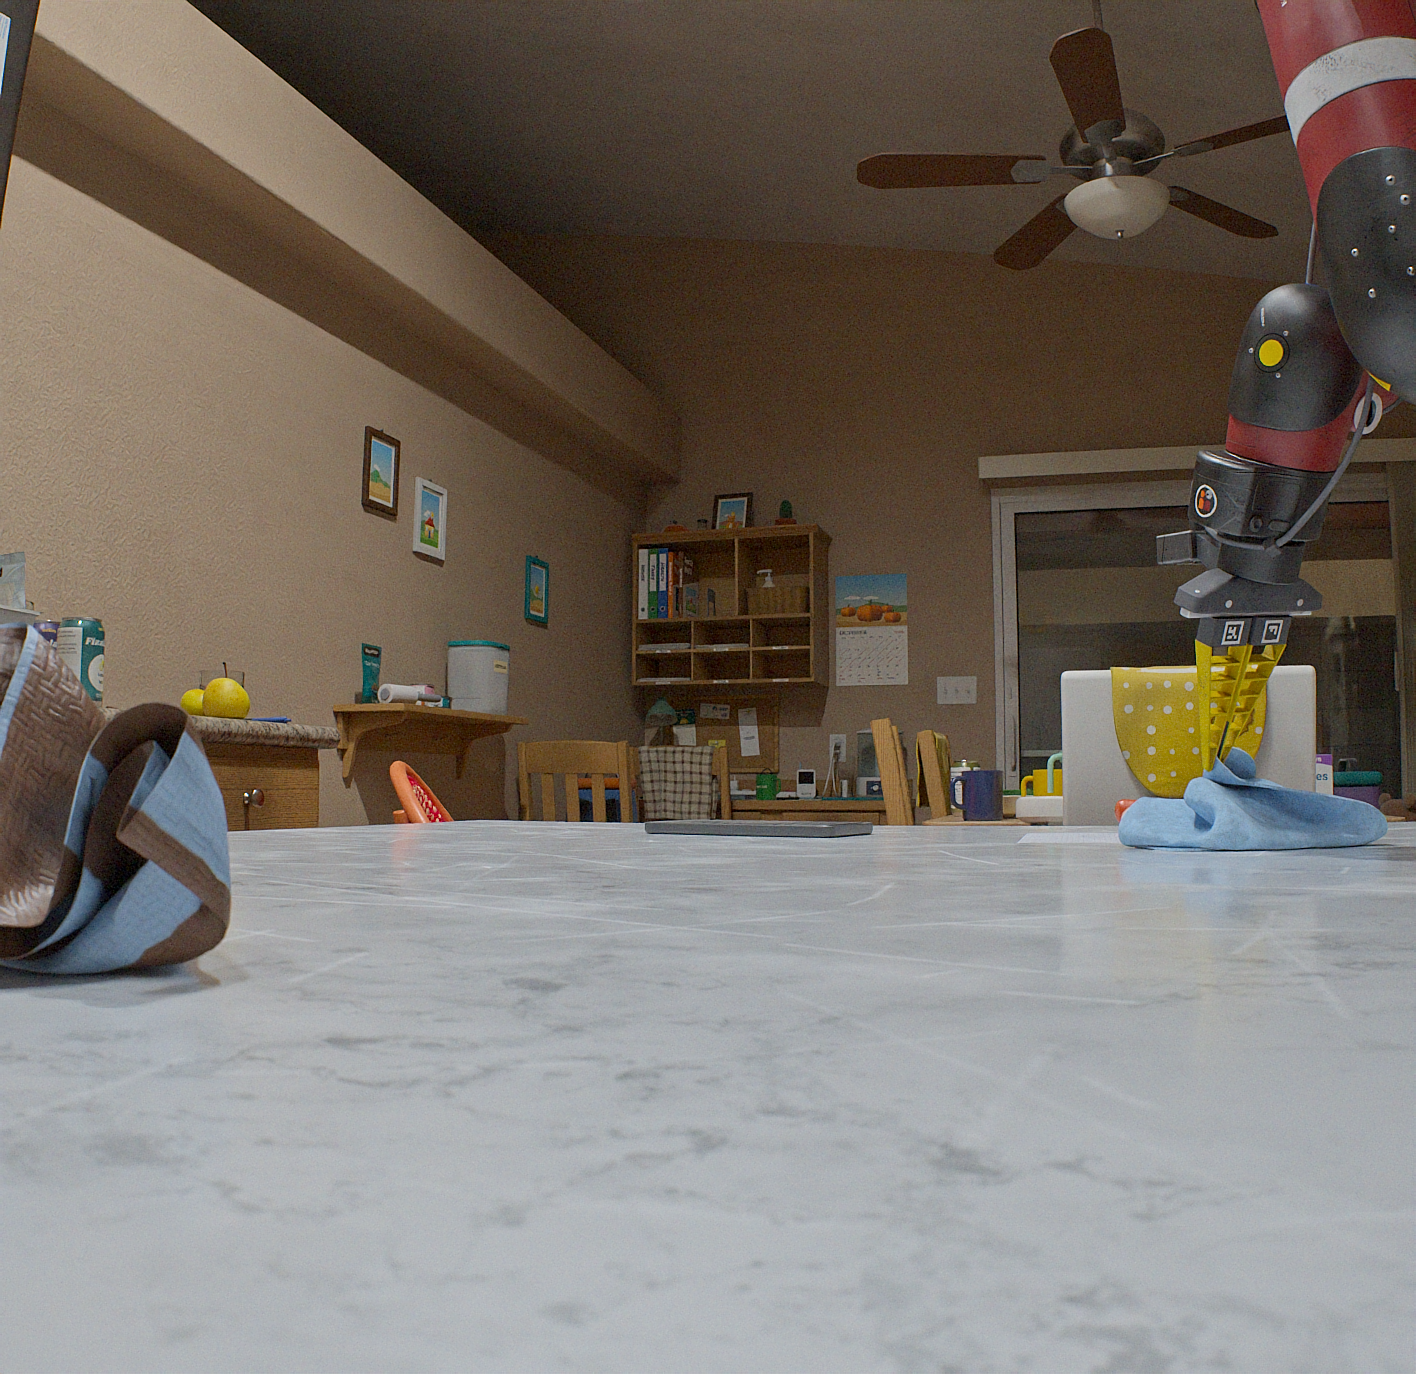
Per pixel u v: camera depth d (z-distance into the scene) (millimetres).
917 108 3998
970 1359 103
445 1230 137
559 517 4593
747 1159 167
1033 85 3696
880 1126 183
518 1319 113
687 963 358
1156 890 578
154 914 306
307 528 3078
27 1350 96
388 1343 106
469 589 3911
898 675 5108
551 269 5749
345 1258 126
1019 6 3275
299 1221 137
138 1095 189
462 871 721
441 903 528
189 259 2624
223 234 2736
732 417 5417
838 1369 102
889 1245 133
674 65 3985
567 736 4625
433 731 3639
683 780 4487
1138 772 1629
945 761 3378
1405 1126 166
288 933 410
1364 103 642
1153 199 2874
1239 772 963
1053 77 3622
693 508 5439
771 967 351
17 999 264
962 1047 239
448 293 3452
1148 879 645
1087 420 4952
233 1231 132
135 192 2444
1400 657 4429
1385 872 637
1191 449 4682
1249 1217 135
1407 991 276
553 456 4549
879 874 712
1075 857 850
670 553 5150
